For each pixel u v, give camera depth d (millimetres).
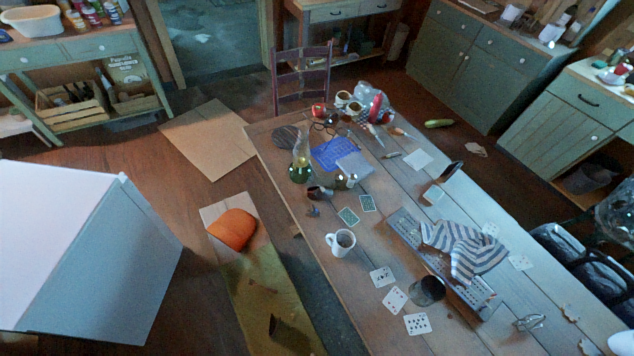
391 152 1400
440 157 1407
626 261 1654
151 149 2250
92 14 1724
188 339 1470
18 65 1690
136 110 2299
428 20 2733
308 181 1242
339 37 3055
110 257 1083
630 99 1686
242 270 1277
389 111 1508
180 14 3744
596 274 1172
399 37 3203
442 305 960
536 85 2296
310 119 1503
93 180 1047
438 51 2767
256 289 1231
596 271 1177
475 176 2368
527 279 1045
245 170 2199
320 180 1252
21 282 813
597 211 1704
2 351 1205
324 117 1523
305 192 1204
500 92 2384
